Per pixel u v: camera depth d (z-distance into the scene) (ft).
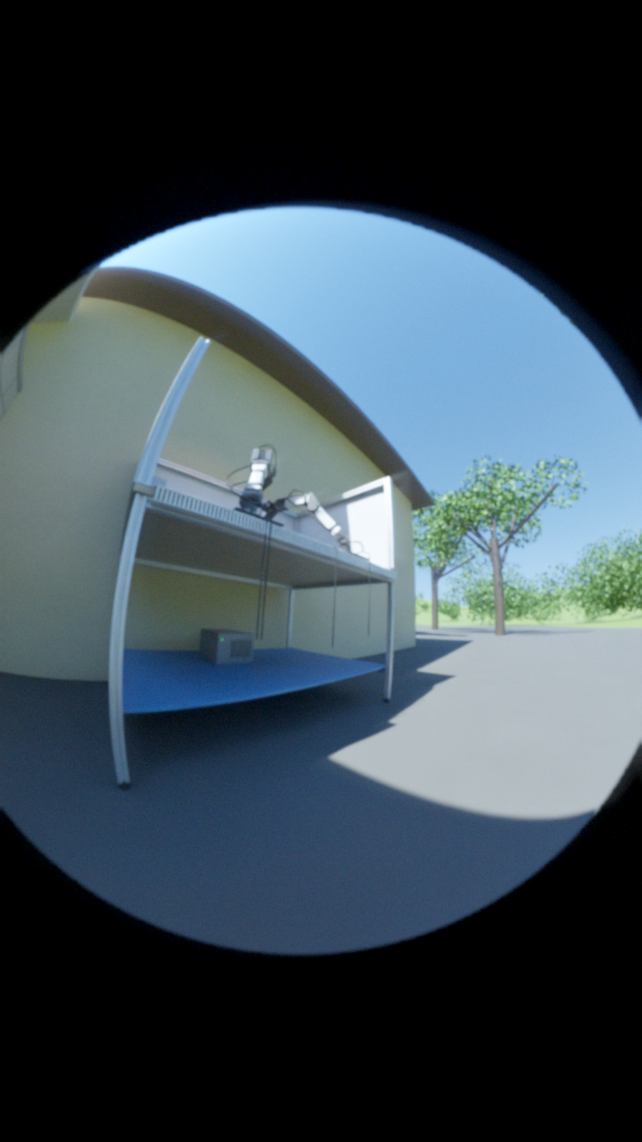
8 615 2.543
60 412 3.065
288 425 8.038
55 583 3.299
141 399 4.425
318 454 9.140
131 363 4.069
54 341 2.192
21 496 2.730
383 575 4.238
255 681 3.009
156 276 2.673
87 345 3.029
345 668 4.181
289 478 7.857
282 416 7.853
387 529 4.950
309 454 8.733
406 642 13.925
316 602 8.318
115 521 4.186
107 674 3.838
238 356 6.529
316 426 9.249
